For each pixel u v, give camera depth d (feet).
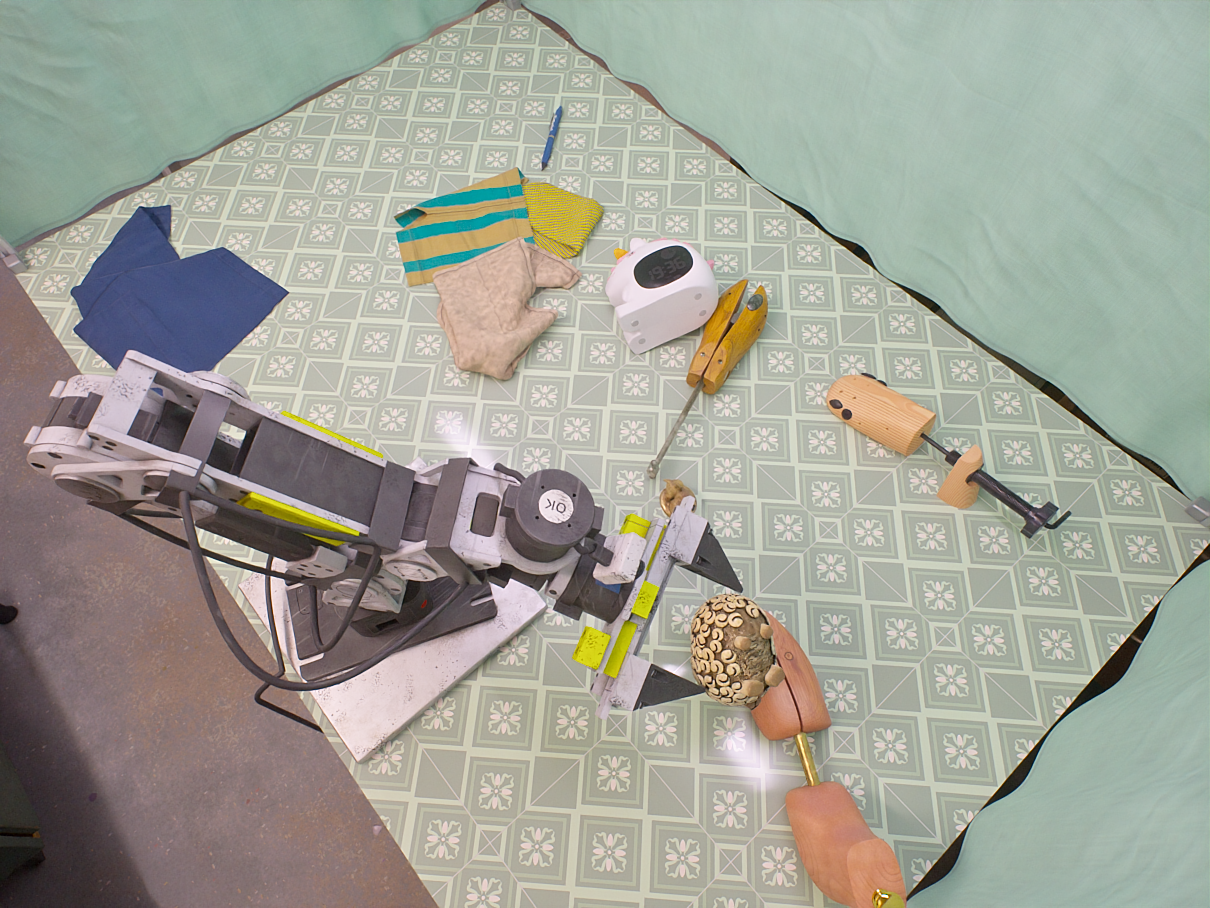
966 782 2.553
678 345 3.375
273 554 2.168
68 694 5.282
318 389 3.299
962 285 3.274
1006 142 2.750
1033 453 3.105
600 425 3.196
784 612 2.822
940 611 2.815
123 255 3.574
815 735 2.626
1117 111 2.403
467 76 4.213
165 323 3.427
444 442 3.170
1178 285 2.604
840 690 2.692
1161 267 2.619
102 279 3.457
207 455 1.753
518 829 2.508
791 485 3.056
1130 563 2.889
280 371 3.344
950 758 2.587
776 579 2.880
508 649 2.775
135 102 3.632
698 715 2.661
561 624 2.814
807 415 3.202
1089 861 1.759
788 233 3.661
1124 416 3.035
